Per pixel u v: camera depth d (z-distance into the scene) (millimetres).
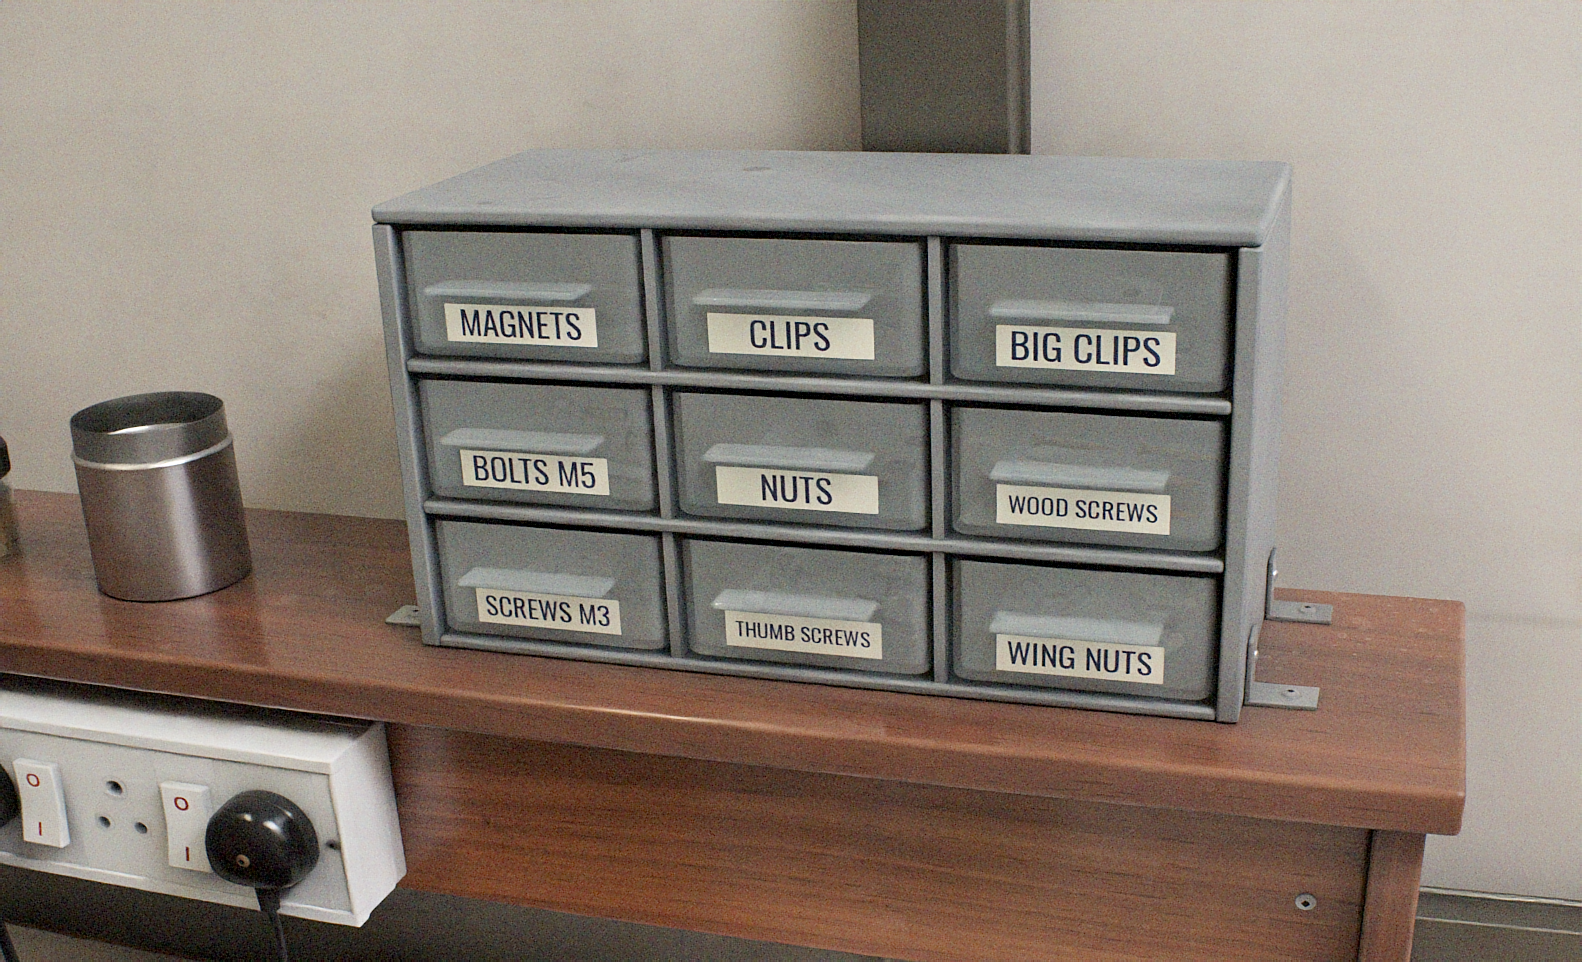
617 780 772
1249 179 702
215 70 908
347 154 903
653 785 768
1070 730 689
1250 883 703
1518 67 731
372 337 937
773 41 820
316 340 948
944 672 717
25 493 995
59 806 808
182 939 1143
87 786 805
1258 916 707
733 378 696
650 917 794
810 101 825
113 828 810
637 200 699
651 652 757
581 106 858
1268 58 760
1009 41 765
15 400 1023
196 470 826
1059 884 728
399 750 801
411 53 873
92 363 997
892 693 725
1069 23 779
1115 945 731
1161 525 668
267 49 895
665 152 807
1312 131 766
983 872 736
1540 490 792
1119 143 792
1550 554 801
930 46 774
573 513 739
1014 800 720
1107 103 787
